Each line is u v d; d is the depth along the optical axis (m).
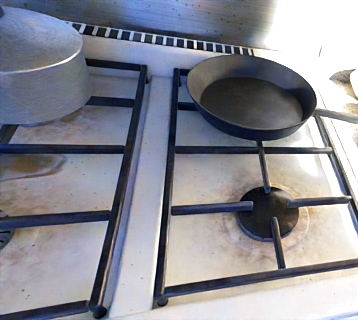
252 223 0.496
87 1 0.630
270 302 0.425
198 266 0.447
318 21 0.771
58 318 0.371
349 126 0.766
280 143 0.672
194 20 0.700
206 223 0.496
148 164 0.528
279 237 0.466
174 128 0.564
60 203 0.461
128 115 0.613
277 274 0.426
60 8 0.630
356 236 0.555
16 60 0.436
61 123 0.556
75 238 0.433
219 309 0.403
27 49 0.450
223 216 0.511
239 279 0.408
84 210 0.463
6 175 0.471
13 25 0.470
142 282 0.403
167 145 0.572
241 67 0.718
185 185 0.535
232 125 0.543
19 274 0.391
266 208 0.521
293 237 0.517
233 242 0.486
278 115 0.663
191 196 0.523
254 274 0.418
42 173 0.486
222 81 0.694
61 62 0.465
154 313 0.383
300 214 0.552
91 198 0.478
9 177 0.470
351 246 0.538
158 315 0.382
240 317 0.403
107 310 0.386
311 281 0.475
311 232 0.536
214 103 0.634
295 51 0.821
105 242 0.399
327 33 0.805
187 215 0.497
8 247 0.406
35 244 0.417
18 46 0.447
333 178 0.641
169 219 0.443
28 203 0.451
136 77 0.691
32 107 0.474
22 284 0.385
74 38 0.506
